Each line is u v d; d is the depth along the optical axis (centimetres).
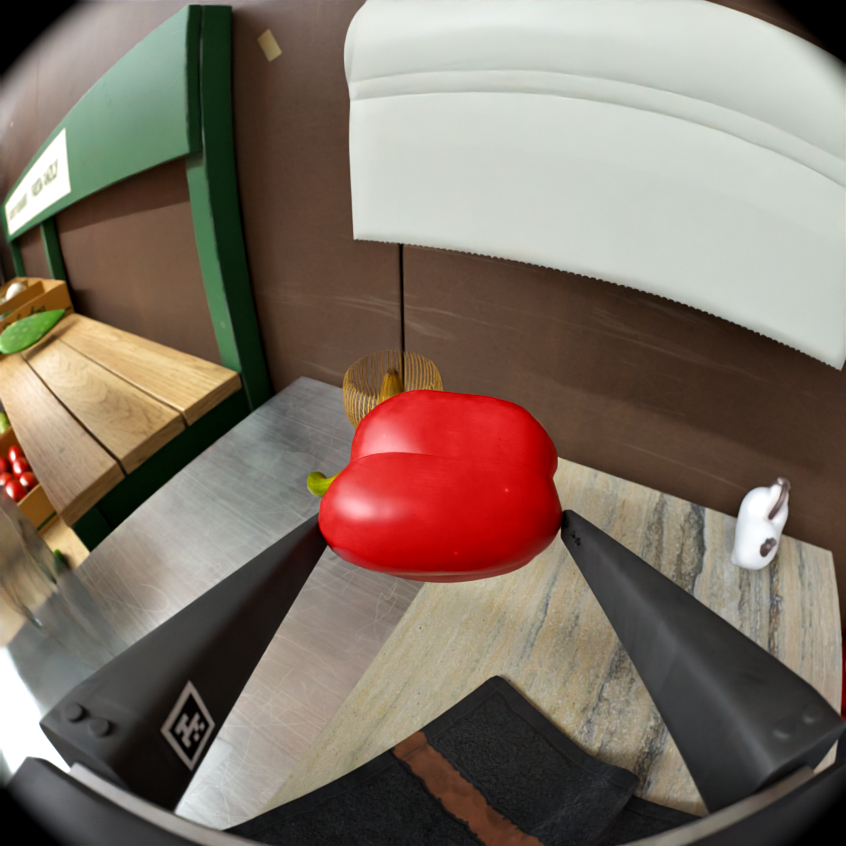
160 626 6.8
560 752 16.9
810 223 9.3
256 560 10.8
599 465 35.6
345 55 13.7
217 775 15.3
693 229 12.5
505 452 13.6
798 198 9.1
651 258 14.1
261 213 37.2
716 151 10.1
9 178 78.3
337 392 44.3
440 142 15.2
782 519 22.8
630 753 16.5
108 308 69.7
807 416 22.7
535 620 24.2
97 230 56.3
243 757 16.6
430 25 11.6
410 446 13.6
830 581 22.6
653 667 7.0
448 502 12.7
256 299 44.9
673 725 5.6
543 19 9.7
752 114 8.3
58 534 52.1
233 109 30.6
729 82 7.9
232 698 6.8
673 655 6.3
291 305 42.7
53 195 47.8
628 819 12.9
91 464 33.1
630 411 31.3
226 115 30.0
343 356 43.3
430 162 16.0
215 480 33.8
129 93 26.7
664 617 7.3
